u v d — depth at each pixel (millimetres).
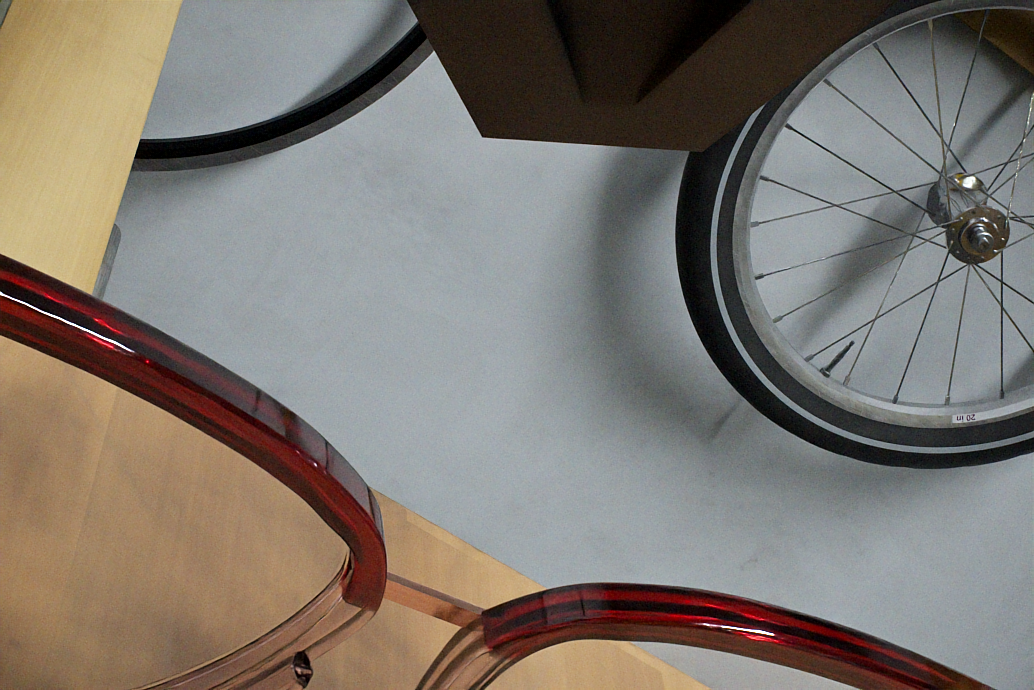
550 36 73
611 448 1818
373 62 1617
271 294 1718
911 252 1733
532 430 1803
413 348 1753
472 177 1673
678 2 74
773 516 1866
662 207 1698
